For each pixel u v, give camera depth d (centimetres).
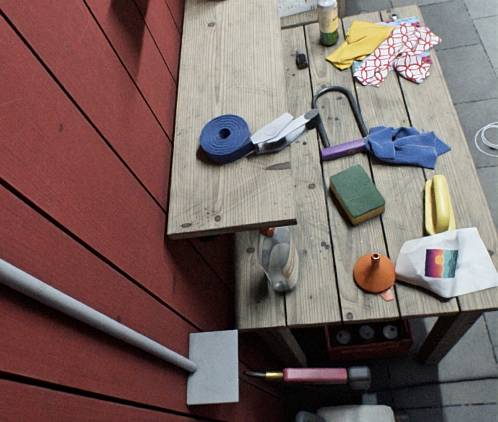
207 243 91.0
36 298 36.1
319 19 126.9
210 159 71.2
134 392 52.5
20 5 40.4
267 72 77.9
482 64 227.3
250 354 117.5
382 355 166.1
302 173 114.0
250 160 69.3
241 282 102.9
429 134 109.2
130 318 54.1
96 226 49.0
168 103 78.4
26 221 37.8
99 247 49.1
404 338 163.1
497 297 88.9
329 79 127.7
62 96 45.6
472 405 155.1
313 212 107.7
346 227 103.8
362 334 160.5
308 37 138.3
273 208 64.1
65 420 39.2
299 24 154.8
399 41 126.4
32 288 35.0
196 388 68.7
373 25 134.2
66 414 39.4
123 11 63.9
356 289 96.2
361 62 128.0
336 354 158.8
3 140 36.1
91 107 51.3
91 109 51.3
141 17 70.8
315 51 134.5
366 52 127.3
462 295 90.7
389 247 99.2
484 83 221.2
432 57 123.3
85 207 47.3
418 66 121.6
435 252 89.8
